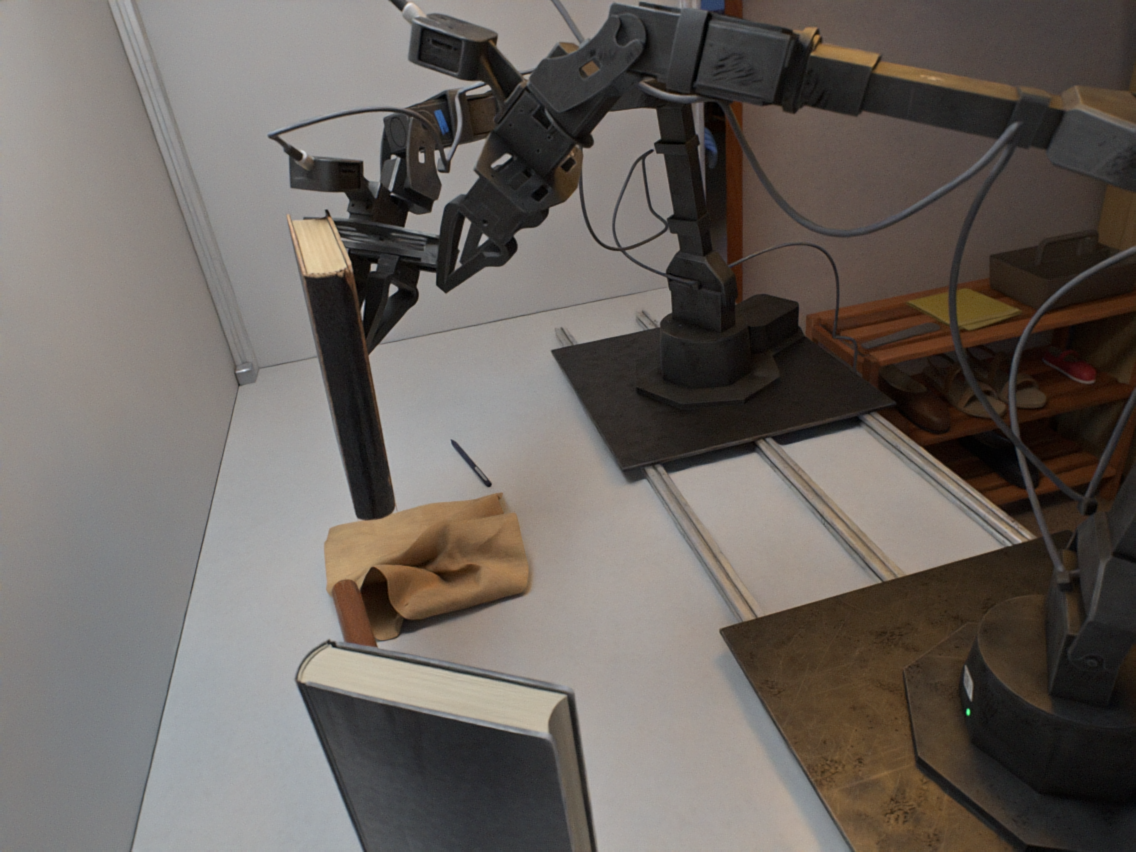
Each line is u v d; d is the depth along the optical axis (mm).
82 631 635
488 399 1233
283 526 996
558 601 828
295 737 712
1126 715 523
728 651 746
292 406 1281
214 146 1246
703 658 742
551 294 1508
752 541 879
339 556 891
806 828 591
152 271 1030
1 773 493
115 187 959
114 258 900
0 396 592
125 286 916
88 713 615
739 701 696
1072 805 550
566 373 1224
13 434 598
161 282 1059
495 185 479
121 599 719
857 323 1830
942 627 711
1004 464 2008
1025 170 1905
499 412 1193
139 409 872
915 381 1938
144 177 1090
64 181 806
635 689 719
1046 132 406
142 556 789
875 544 823
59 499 646
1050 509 2053
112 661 675
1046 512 2044
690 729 676
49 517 623
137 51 1144
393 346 1449
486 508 936
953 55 1728
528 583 857
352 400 599
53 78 839
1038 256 1810
